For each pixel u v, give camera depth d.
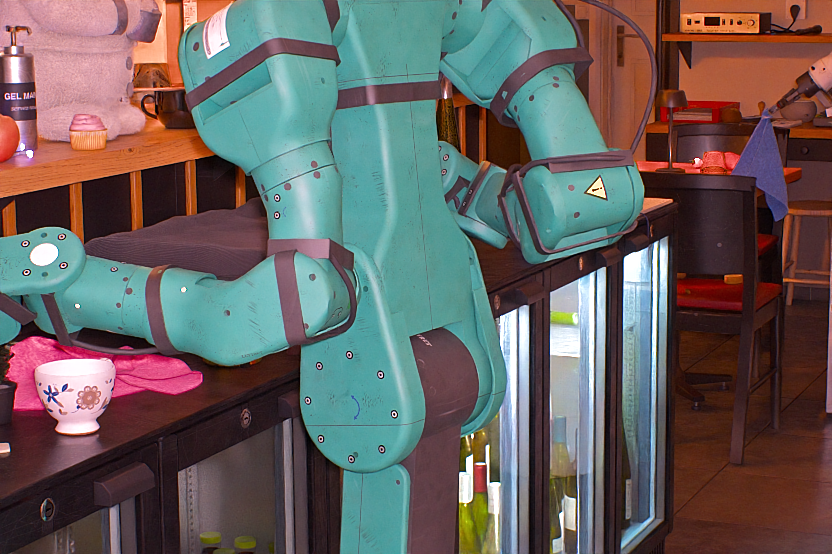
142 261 2.925
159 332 1.922
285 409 2.554
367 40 2.035
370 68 2.040
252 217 3.390
